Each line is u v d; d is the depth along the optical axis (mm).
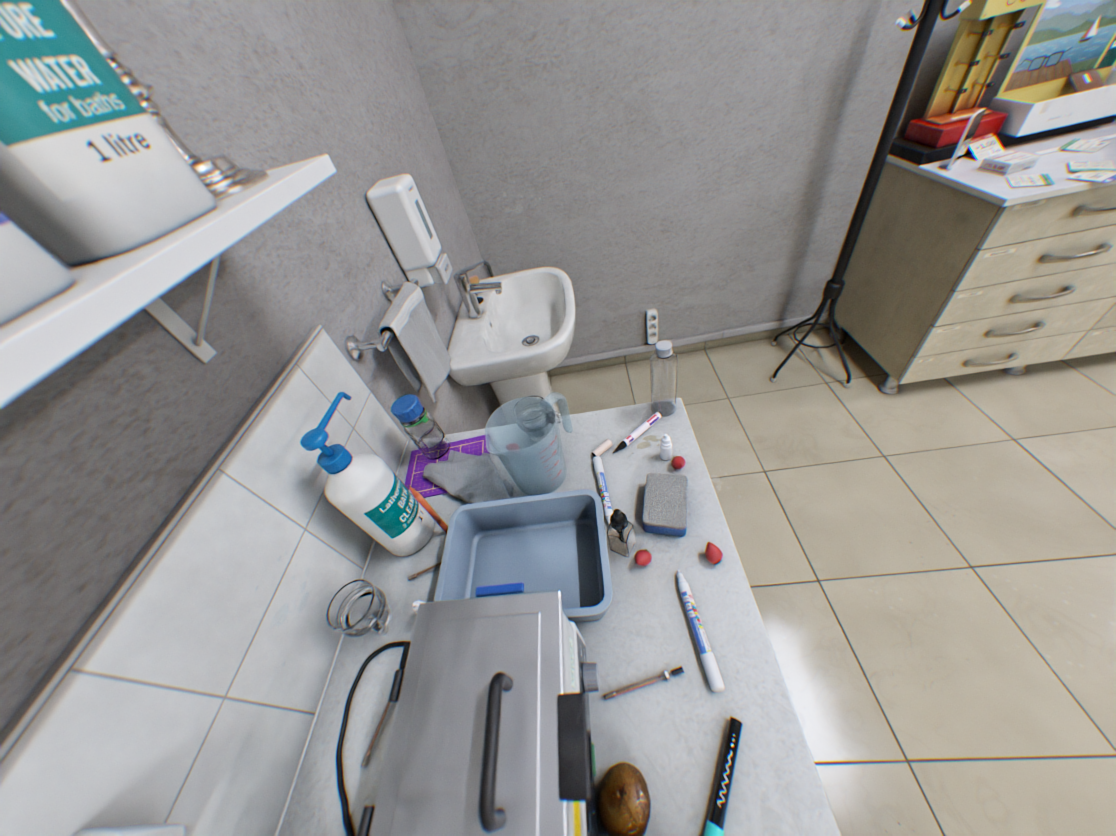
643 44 1278
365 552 662
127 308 218
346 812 435
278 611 484
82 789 298
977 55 1216
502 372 1139
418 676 343
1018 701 992
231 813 397
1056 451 1396
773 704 425
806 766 388
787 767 390
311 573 543
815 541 1361
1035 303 1348
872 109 1412
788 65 1321
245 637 439
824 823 361
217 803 386
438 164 1385
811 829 360
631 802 364
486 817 245
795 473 1553
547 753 288
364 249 824
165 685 359
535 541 619
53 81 224
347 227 775
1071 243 1196
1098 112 1199
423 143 1269
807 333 1771
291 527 522
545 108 1396
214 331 469
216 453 447
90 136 239
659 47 1284
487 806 248
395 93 1109
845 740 1010
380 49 1055
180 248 252
